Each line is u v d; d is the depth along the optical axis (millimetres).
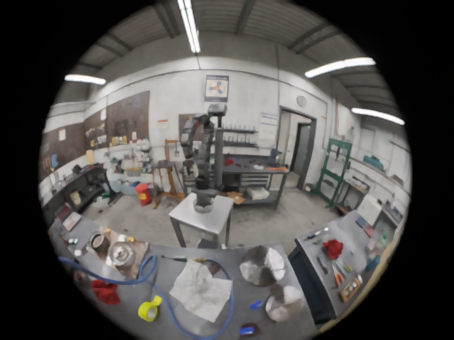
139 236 1267
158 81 1511
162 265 383
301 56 1309
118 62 895
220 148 644
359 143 2446
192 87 1686
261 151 2339
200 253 492
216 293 281
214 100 1841
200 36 1097
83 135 1419
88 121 1346
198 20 605
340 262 284
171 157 2213
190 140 497
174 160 2246
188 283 321
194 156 2248
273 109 1979
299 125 3592
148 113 1761
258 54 1408
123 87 1348
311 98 1847
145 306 124
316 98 1836
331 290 156
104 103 1349
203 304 235
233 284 341
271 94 1839
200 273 363
